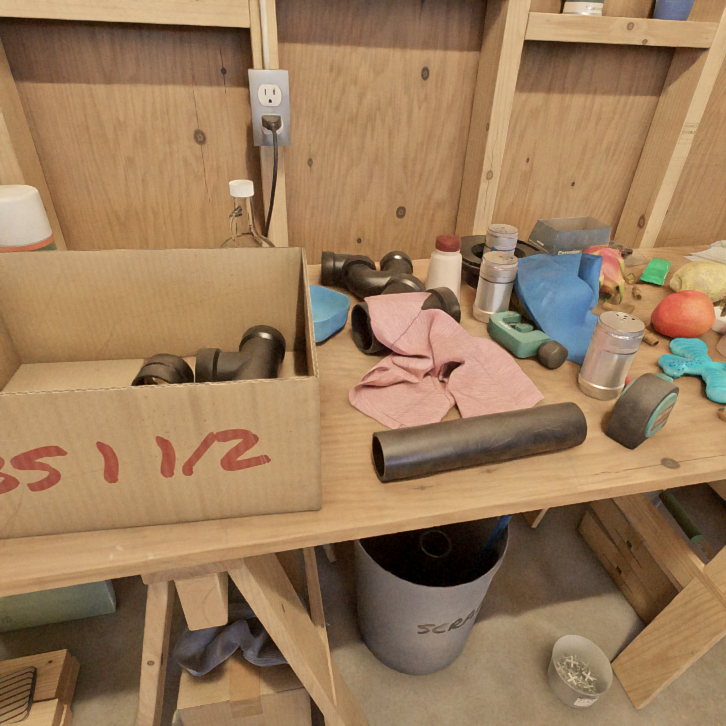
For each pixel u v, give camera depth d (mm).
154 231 952
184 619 922
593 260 793
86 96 812
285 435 399
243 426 388
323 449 523
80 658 1051
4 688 913
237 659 873
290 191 965
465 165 1004
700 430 572
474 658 1082
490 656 1086
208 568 455
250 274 600
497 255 731
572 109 995
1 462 373
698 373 652
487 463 515
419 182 1010
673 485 520
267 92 740
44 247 589
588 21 830
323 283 837
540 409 520
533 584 1233
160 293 596
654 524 1012
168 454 392
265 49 734
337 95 890
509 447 496
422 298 678
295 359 653
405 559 1055
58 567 400
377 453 507
